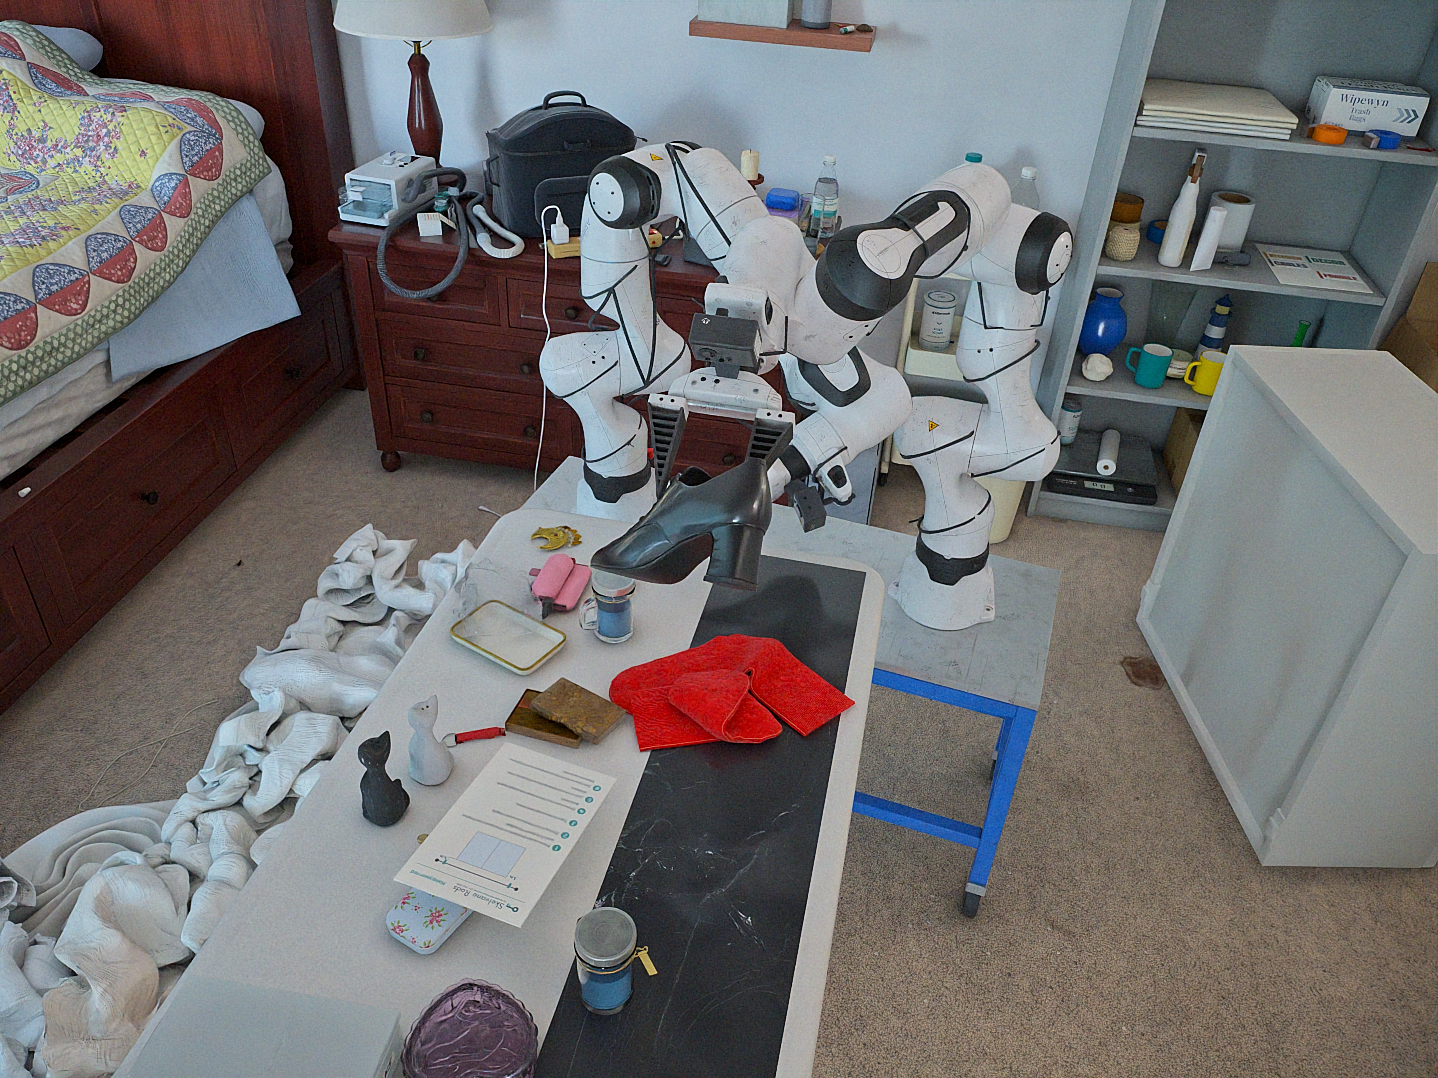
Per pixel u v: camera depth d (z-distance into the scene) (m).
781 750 1.338
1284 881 2.138
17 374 2.204
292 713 2.094
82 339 2.362
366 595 2.536
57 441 2.464
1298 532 2.105
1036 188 2.990
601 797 1.188
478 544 2.905
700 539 1.041
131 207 2.569
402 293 2.704
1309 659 2.057
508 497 3.095
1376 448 2.004
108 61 3.099
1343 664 1.953
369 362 2.962
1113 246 2.738
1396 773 2.021
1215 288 3.022
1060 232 1.440
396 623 2.358
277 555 2.820
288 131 3.117
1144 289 3.059
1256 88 2.708
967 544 1.776
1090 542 3.064
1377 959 2.004
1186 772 2.363
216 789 1.936
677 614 1.542
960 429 1.678
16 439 2.291
